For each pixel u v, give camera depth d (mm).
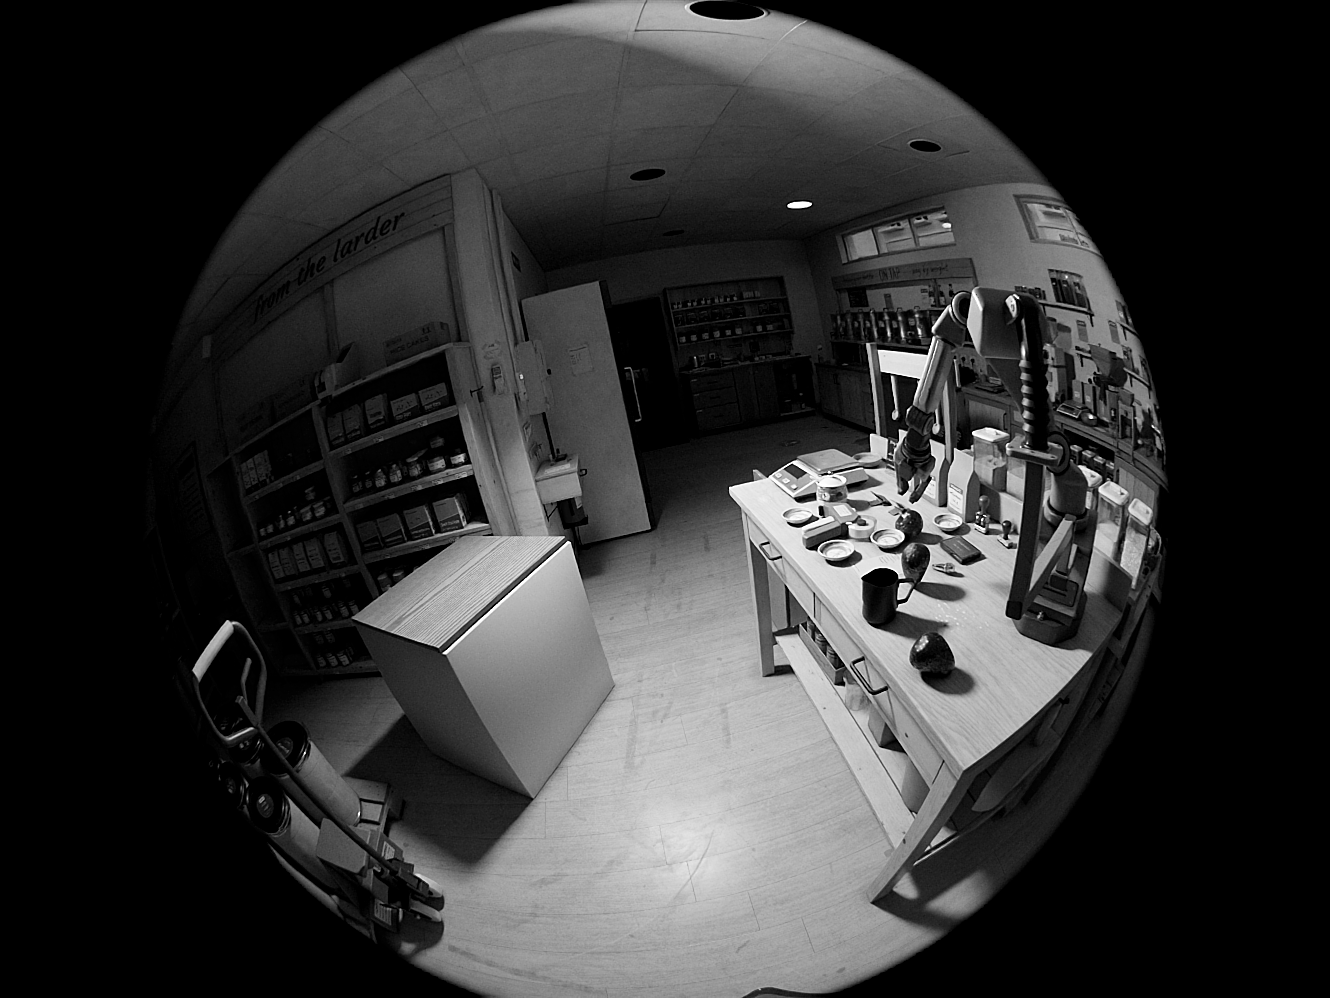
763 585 1825
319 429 1877
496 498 2282
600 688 2026
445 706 1421
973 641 692
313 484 2273
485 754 1474
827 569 1082
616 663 2304
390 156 1258
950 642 716
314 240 1701
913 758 670
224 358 1791
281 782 896
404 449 2310
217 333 1685
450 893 994
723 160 2563
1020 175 1325
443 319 2154
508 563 1736
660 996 562
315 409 1838
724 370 6175
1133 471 1226
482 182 2070
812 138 2041
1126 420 1240
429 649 1279
